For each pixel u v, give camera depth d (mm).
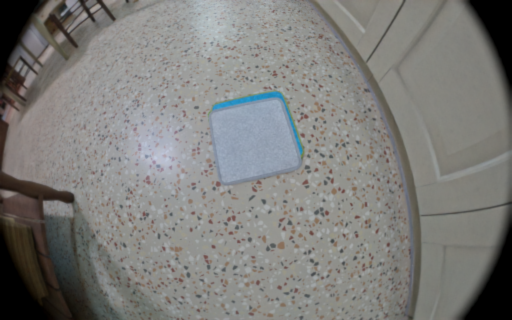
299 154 416
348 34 407
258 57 507
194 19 585
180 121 448
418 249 308
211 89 474
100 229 362
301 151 419
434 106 209
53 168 410
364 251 353
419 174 280
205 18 583
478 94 92
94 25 722
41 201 222
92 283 303
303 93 469
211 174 410
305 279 341
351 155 421
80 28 780
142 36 574
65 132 453
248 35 540
